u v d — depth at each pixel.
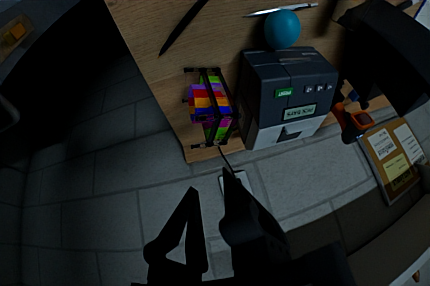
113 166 0.571
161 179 0.526
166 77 0.294
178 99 0.354
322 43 0.275
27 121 0.684
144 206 0.491
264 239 0.065
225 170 0.135
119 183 0.537
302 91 0.247
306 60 0.243
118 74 0.840
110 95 0.762
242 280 0.060
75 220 0.485
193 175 0.520
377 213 0.360
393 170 0.390
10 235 0.406
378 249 0.257
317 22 0.230
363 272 0.213
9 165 0.516
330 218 0.395
